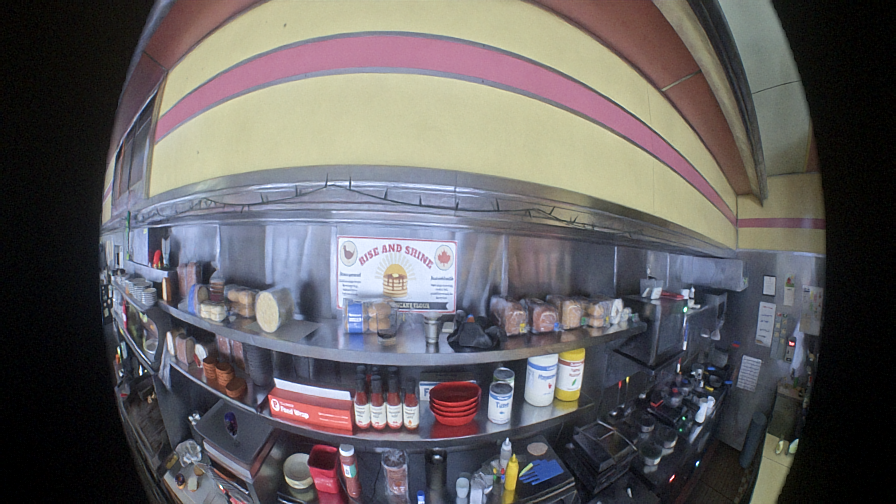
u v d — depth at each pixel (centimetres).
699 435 97.0
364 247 103.7
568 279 129.0
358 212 63.8
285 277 95.3
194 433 49.8
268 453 62.5
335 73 56.6
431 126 65.1
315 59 54.3
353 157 61.1
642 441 114.2
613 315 109.7
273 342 65.5
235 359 80.5
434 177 65.1
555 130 73.7
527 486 90.9
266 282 92.5
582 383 134.9
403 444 75.3
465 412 85.3
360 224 103.1
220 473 37.0
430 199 65.0
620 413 144.6
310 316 98.5
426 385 101.9
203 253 78.7
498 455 112.1
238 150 50.2
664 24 48.8
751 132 48.2
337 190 59.1
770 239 83.9
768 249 88.2
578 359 98.4
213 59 39.0
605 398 141.5
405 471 87.2
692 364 182.4
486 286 117.9
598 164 78.9
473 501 83.4
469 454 114.3
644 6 47.7
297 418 68.4
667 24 47.7
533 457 109.6
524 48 68.6
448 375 109.8
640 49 68.9
